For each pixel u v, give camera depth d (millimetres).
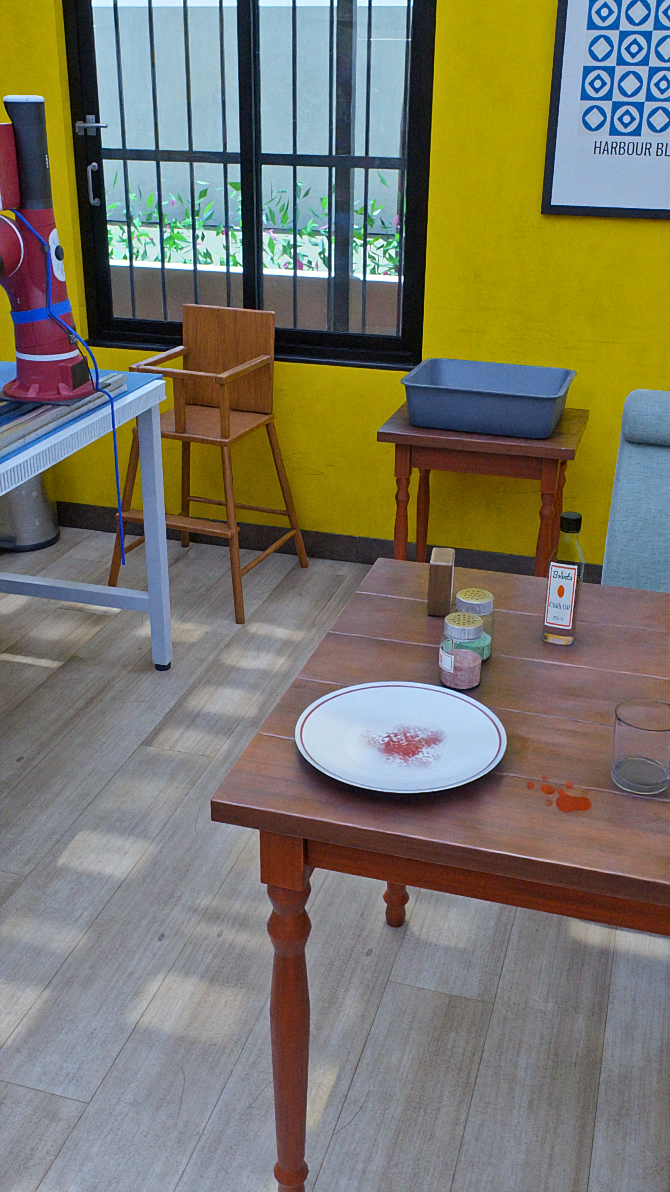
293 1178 1675
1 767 2785
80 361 2563
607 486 3634
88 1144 1808
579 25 3128
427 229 3476
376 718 1533
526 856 1275
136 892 2366
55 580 3265
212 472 4009
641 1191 1744
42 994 2100
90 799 2667
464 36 3238
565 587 1705
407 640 1761
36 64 3613
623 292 3390
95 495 4181
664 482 2572
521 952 2218
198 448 3988
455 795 1381
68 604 3645
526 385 3475
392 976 2154
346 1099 1893
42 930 2257
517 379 3479
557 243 3387
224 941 2236
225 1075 1936
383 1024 2044
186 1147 1805
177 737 2922
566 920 2304
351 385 3740
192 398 3748
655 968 2183
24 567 3914
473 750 1451
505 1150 1807
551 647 1745
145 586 3781
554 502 3575
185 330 3683
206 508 4073
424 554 3780
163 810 2631
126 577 3847
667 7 3053
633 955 2214
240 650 3369
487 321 3535
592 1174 1770
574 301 3439
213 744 2893
